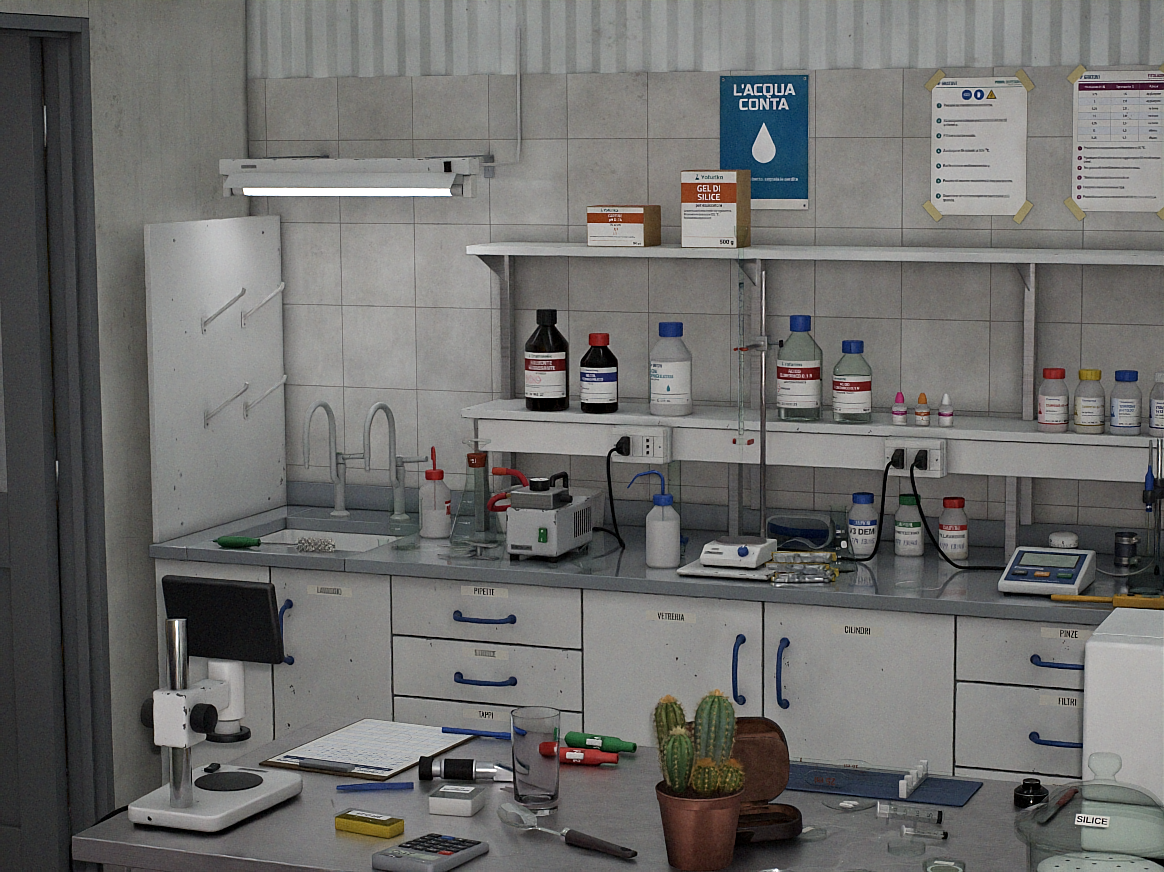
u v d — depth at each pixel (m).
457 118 5.696
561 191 5.617
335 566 5.256
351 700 5.307
